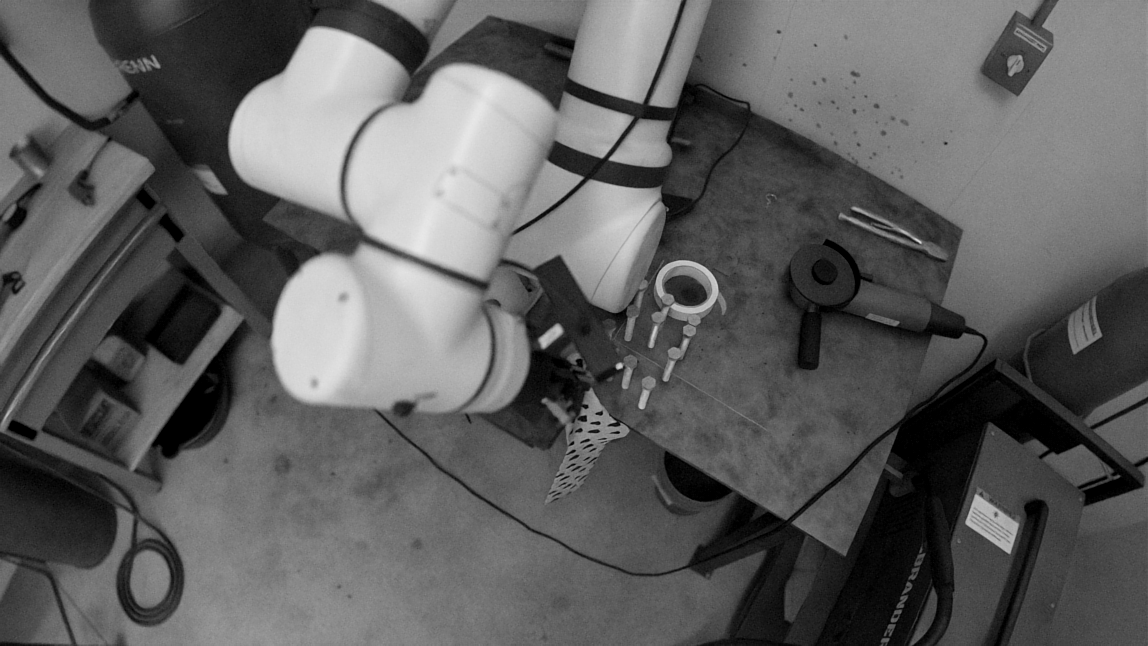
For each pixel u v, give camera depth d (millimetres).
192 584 1648
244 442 1794
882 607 921
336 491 1746
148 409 1618
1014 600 732
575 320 503
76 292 1103
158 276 1766
